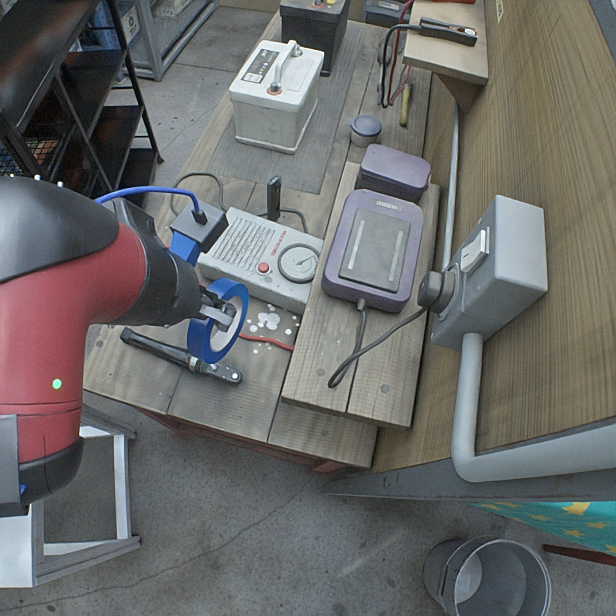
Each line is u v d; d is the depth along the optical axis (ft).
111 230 0.846
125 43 4.555
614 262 0.711
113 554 3.405
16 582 2.099
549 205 1.034
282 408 2.557
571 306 0.833
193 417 2.490
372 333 1.995
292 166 3.397
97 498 4.383
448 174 2.389
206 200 3.204
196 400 2.540
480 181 1.716
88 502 4.353
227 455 4.723
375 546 4.381
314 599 4.100
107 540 3.863
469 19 2.140
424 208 2.352
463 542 3.923
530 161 1.215
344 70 4.034
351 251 1.959
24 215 0.642
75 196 0.784
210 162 3.357
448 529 4.494
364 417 1.836
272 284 2.662
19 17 3.476
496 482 0.940
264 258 2.741
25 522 2.261
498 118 1.625
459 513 4.578
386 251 1.973
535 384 0.905
